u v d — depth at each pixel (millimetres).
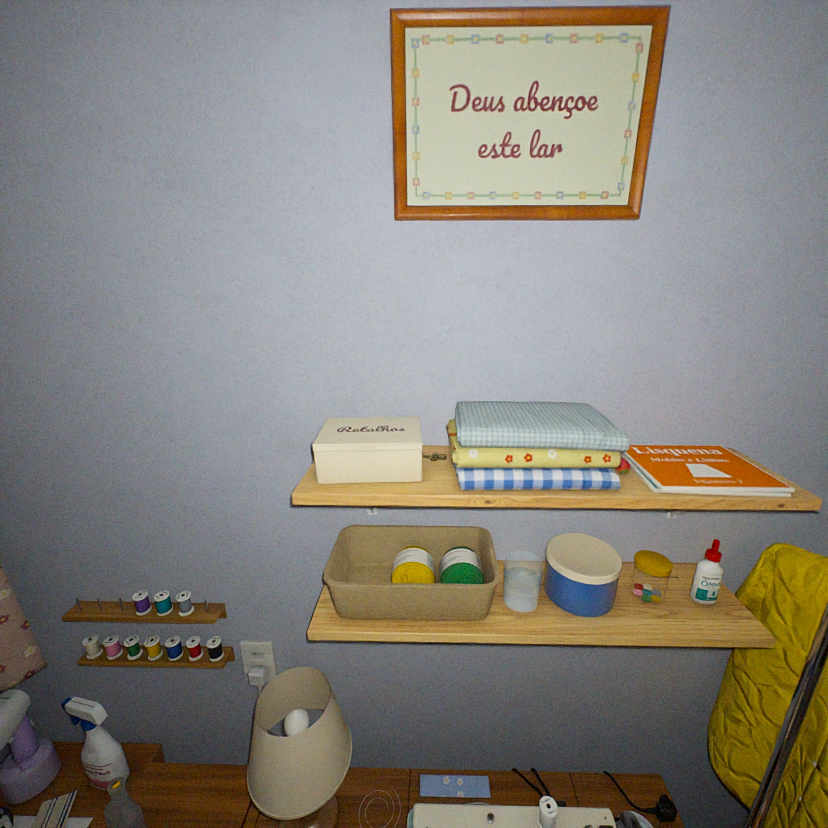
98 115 655
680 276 711
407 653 981
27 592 948
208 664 939
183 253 716
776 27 604
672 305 726
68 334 763
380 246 706
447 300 731
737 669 879
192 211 695
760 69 620
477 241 701
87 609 926
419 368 770
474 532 851
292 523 878
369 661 991
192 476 848
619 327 740
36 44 628
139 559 914
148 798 927
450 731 1057
